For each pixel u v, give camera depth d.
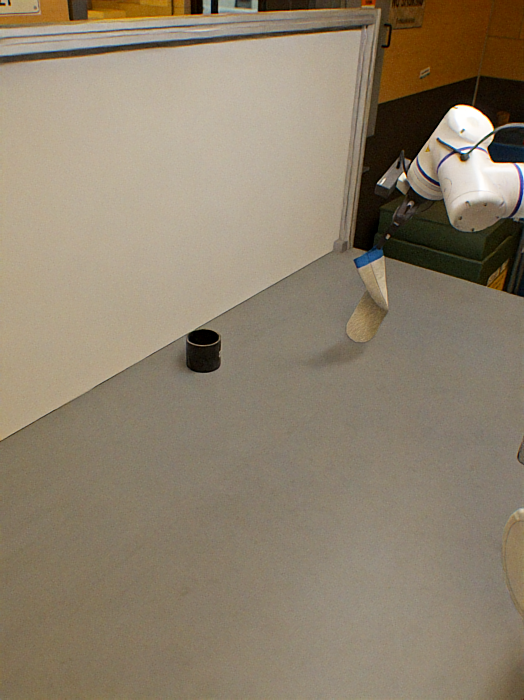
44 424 1.354
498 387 1.542
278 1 2.054
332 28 1.773
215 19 1.337
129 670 0.892
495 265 2.795
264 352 1.639
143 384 1.495
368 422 1.404
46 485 1.198
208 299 1.731
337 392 1.498
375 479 1.248
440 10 2.858
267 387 1.505
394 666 0.913
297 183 1.901
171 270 1.562
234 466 1.265
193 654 0.917
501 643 0.950
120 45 1.211
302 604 0.997
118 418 1.381
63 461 1.257
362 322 1.634
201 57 1.397
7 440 1.304
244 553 1.079
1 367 1.241
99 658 0.906
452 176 1.155
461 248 2.628
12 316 1.221
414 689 0.884
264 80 1.605
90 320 1.395
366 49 1.923
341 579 1.041
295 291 1.951
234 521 1.140
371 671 0.905
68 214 1.248
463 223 1.161
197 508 1.164
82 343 1.399
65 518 1.130
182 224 1.537
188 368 1.561
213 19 1.332
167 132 1.391
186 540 1.098
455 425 1.406
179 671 0.894
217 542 1.097
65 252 1.274
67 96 1.154
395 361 1.626
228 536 1.110
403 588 1.030
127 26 1.160
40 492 1.182
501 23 3.376
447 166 1.171
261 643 0.936
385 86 2.664
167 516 1.144
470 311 1.883
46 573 1.027
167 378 1.521
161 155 1.400
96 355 1.448
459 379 1.566
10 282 1.191
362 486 1.230
